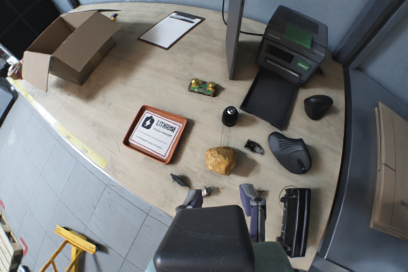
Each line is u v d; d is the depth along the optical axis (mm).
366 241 242
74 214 1102
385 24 239
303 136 359
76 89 458
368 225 257
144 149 364
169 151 359
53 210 1109
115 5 682
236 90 414
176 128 377
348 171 317
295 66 360
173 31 518
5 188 1180
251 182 330
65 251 969
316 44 294
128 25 572
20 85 527
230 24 349
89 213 1109
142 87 434
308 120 373
